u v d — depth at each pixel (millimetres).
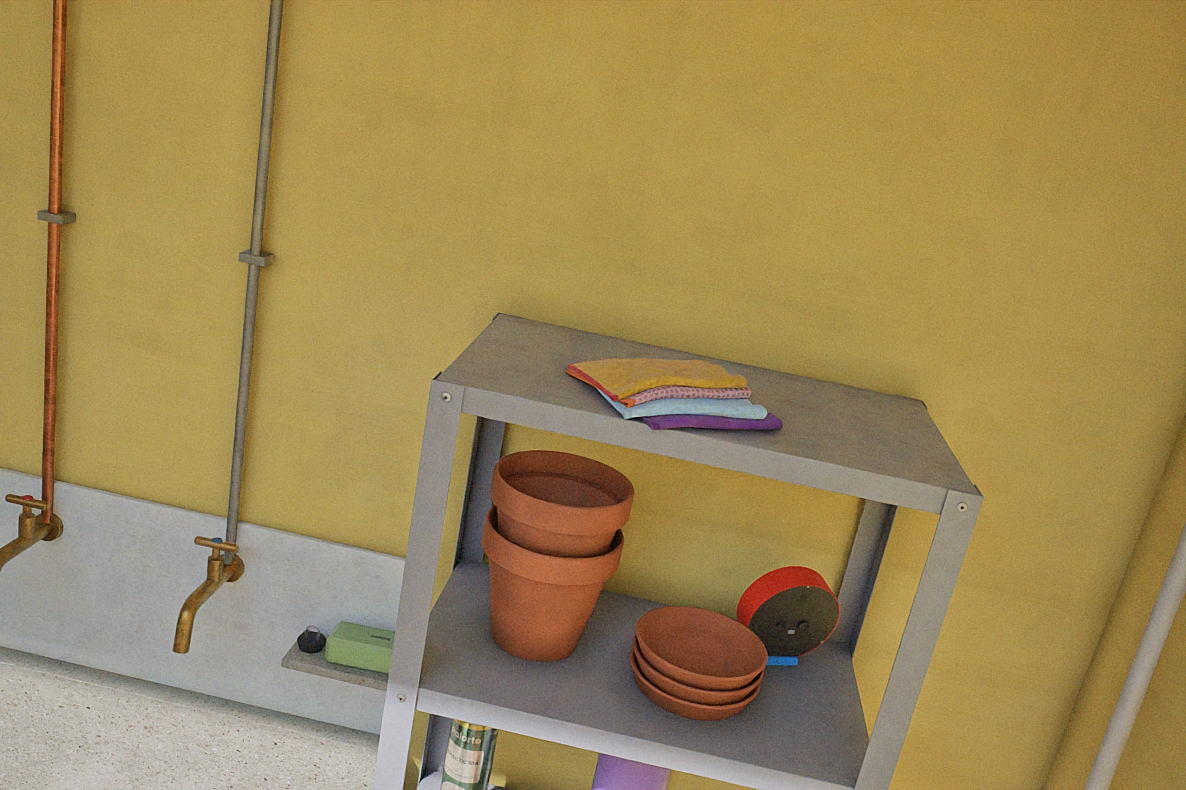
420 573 1127
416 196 1358
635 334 1376
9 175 1416
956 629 1442
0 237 1444
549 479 1322
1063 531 1384
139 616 1581
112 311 1456
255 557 1528
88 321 1464
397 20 1297
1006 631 1434
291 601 1542
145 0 1327
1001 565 1408
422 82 1315
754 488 1418
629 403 1060
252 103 1349
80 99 1374
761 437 1077
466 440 1448
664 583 1475
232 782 1606
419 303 1399
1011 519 1387
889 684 1098
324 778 1583
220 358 1457
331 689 1578
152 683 1610
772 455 1045
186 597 1561
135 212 1410
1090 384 1324
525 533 1200
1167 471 1334
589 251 1352
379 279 1396
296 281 1411
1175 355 1302
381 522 1500
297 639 1498
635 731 1169
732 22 1252
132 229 1417
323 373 1445
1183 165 1238
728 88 1274
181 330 1451
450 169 1343
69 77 1367
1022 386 1335
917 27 1229
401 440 1460
